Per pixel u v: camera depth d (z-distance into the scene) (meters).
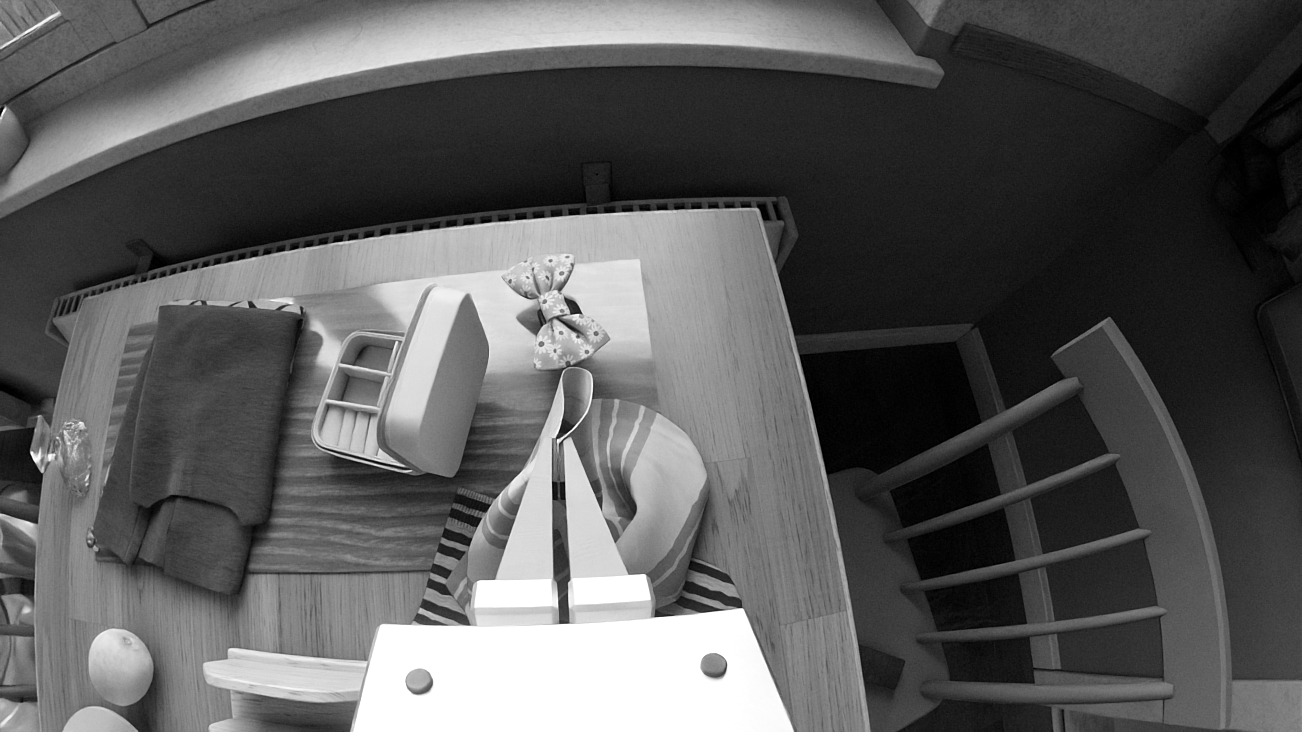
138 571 0.294
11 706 0.431
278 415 0.346
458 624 0.318
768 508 0.378
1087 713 0.875
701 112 0.544
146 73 0.387
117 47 0.355
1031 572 1.055
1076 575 0.919
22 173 0.321
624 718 0.092
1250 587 0.484
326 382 0.377
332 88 0.391
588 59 0.428
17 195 0.312
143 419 0.312
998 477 1.187
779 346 0.430
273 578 0.317
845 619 0.351
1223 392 0.571
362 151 0.505
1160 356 0.707
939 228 0.815
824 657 0.340
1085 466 0.407
